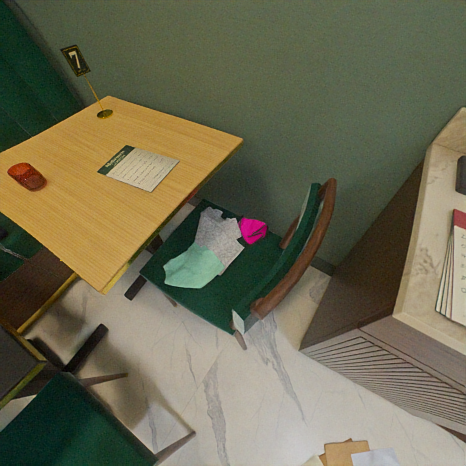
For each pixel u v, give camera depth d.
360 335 0.506
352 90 0.545
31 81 1.002
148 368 1.063
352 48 0.478
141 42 0.747
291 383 1.047
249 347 1.130
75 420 0.578
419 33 0.415
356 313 0.534
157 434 0.925
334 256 1.165
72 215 0.592
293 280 0.409
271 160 0.898
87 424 0.574
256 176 1.018
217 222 0.870
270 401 1.007
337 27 0.464
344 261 1.073
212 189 1.288
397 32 0.427
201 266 0.801
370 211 0.823
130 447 0.553
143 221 0.583
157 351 1.105
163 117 0.831
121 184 0.650
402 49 0.440
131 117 0.836
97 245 0.546
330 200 0.502
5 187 0.643
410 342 0.404
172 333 1.153
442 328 0.296
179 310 1.214
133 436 0.588
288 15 0.491
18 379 0.396
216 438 0.926
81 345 1.098
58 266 1.095
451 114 0.475
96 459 0.540
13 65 0.951
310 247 0.442
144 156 0.708
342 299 0.742
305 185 0.906
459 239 0.359
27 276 0.971
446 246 0.365
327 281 1.312
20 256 0.952
